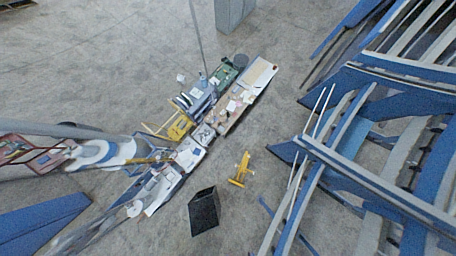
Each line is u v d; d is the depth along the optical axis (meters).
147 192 2.503
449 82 2.192
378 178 1.681
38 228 2.551
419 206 1.610
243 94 3.058
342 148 2.891
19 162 3.274
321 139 2.456
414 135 2.504
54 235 2.985
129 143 1.948
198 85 2.688
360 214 3.035
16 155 2.769
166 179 2.568
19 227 2.404
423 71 2.189
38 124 1.163
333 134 2.283
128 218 2.943
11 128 1.074
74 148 1.476
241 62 4.062
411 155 2.359
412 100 2.524
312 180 1.971
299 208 1.854
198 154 2.654
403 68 2.237
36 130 1.153
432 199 1.940
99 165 1.868
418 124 2.593
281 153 3.079
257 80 3.234
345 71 2.582
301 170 2.137
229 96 2.994
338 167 1.927
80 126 3.235
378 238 2.020
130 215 2.128
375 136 3.435
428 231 1.828
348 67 2.510
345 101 2.710
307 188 1.954
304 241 2.746
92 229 2.013
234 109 2.951
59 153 3.401
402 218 1.956
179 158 2.639
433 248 1.786
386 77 2.400
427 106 2.513
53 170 3.340
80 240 1.968
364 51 2.307
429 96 2.364
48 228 2.702
